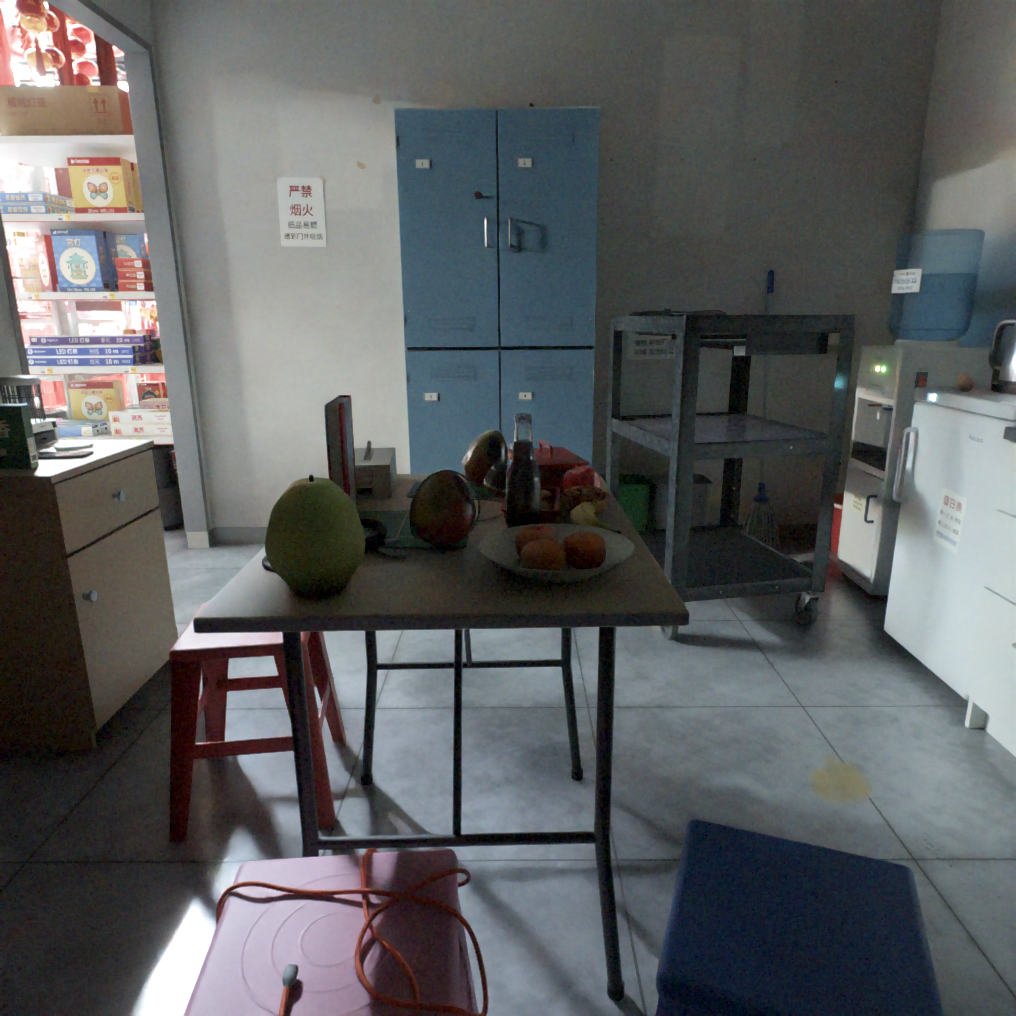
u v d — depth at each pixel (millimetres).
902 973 750
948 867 1469
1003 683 1786
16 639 1808
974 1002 1183
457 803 1132
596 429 3443
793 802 1666
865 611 2720
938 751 1854
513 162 2741
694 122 3100
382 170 3154
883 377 2703
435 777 1765
